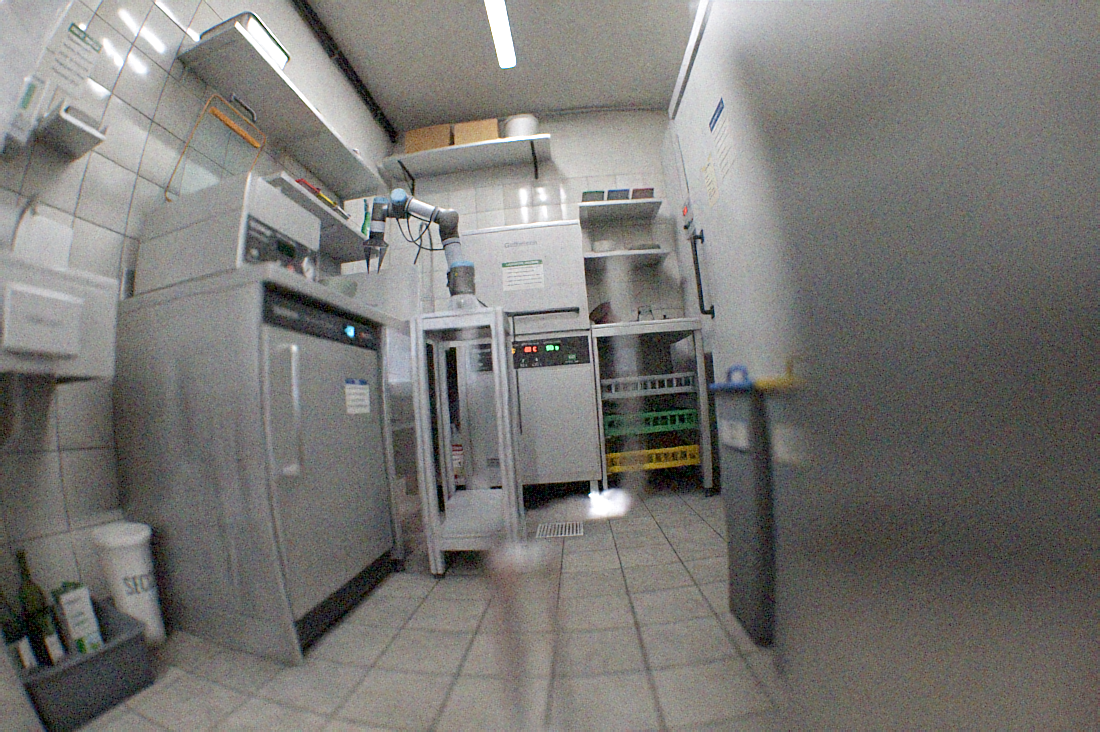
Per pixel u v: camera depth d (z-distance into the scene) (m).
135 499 0.811
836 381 0.131
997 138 0.050
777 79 0.136
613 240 2.979
